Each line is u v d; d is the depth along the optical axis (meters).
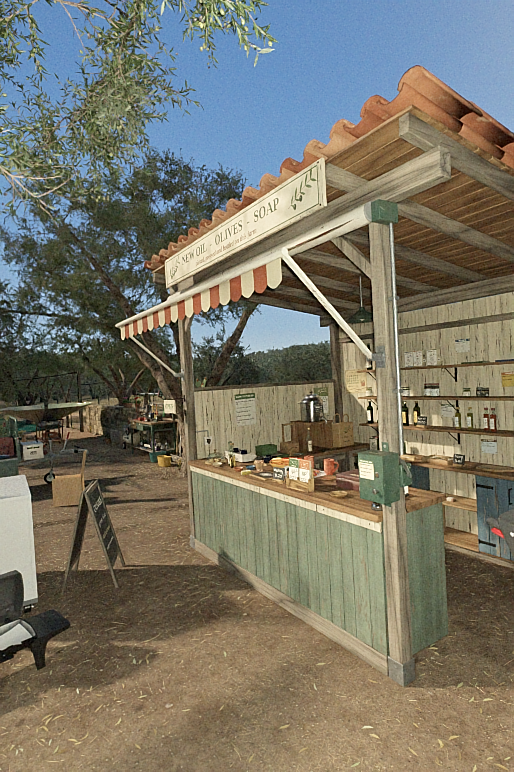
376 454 2.370
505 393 4.052
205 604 3.464
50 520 5.924
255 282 2.307
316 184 2.477
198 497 4.504
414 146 2.263
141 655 2.854
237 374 38.722
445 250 3.646
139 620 3.281
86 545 4.911
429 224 2.957
